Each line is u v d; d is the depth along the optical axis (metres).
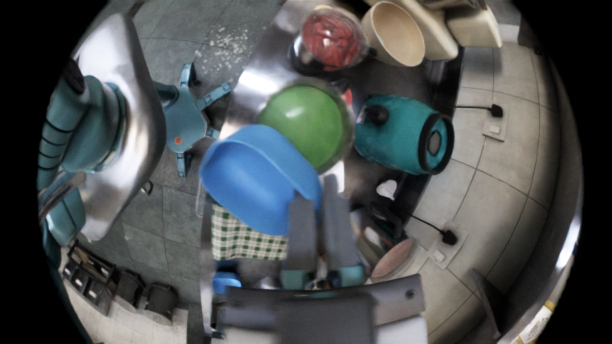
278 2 0.698
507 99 0.218
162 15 0.439
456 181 0.403
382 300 0.059
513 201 0.215
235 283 0.514
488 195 0.295
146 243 1.113
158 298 1.088
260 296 0.064
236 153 0.154
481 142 0.330
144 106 0.160
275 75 0.325
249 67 0.299
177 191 1.092
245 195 0.179
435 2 0.143
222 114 1.015
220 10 0.645
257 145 0.095
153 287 1.170
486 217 0.289
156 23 0.455
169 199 1.086
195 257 1.359
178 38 0.634
